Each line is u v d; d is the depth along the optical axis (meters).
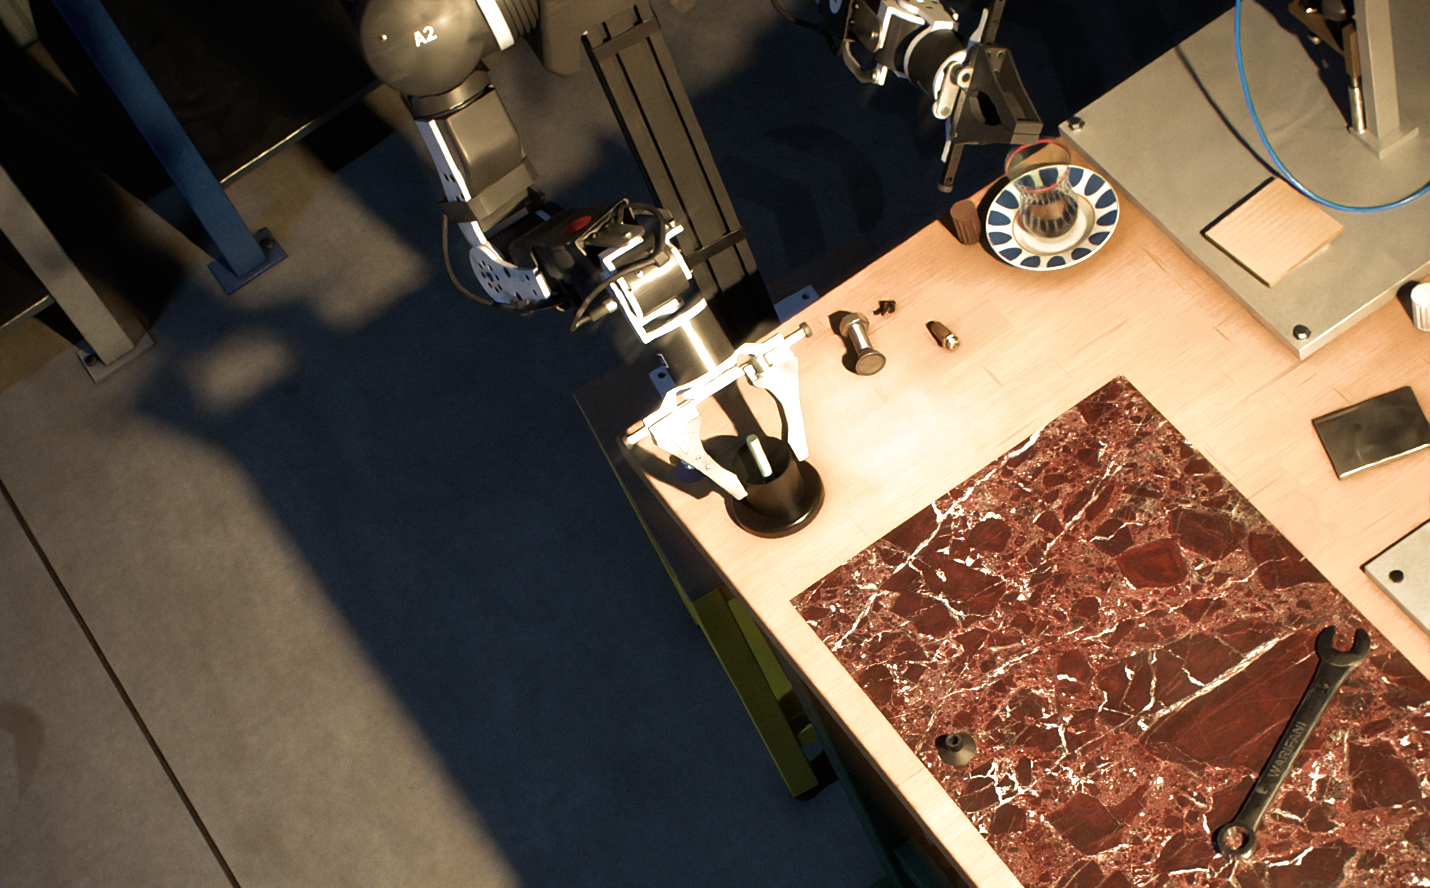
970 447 2.260
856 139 3.654
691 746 3.246
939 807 2.099
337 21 3.806
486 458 3.557
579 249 2.202
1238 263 2.259
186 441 3.722
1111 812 2.054
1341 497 2.136
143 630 3.575
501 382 3.616
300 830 3.344
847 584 2.225
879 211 3.579
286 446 3.666
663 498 2.327
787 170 3.661
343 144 3.926
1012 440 2.252
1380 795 2.000
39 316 3.925
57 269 3.664
